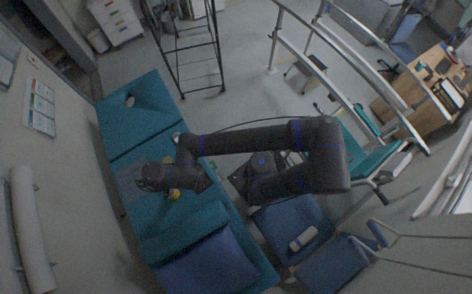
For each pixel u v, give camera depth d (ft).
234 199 5.588
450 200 2.309
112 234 3.549
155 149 4.154
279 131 2.140
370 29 7.069
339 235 3.375
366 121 3.780
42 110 2.933
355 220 4.432
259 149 2.274
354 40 8.037
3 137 1.805
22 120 2.318
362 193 5.507
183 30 7.729
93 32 7.026
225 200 3.745
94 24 7.222
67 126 3.776
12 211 1.471
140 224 3.585
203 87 7.020
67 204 2.716
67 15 5.934
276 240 3.715
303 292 2.864
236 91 6.914
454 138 3.549
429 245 1.728
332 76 7.147
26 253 1.304
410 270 1.642
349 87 6.954
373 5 6.173
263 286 3.146
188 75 7.259
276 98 6.776
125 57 7.876
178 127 4.330
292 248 3.500
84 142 4.287
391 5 5.714
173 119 4.408
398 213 3.105
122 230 4.003
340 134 1.899
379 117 6.353
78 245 2.457
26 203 1.584
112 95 4.756
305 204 3.950
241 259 3.095
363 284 2.067
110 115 4.523
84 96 5.273
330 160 1.784
